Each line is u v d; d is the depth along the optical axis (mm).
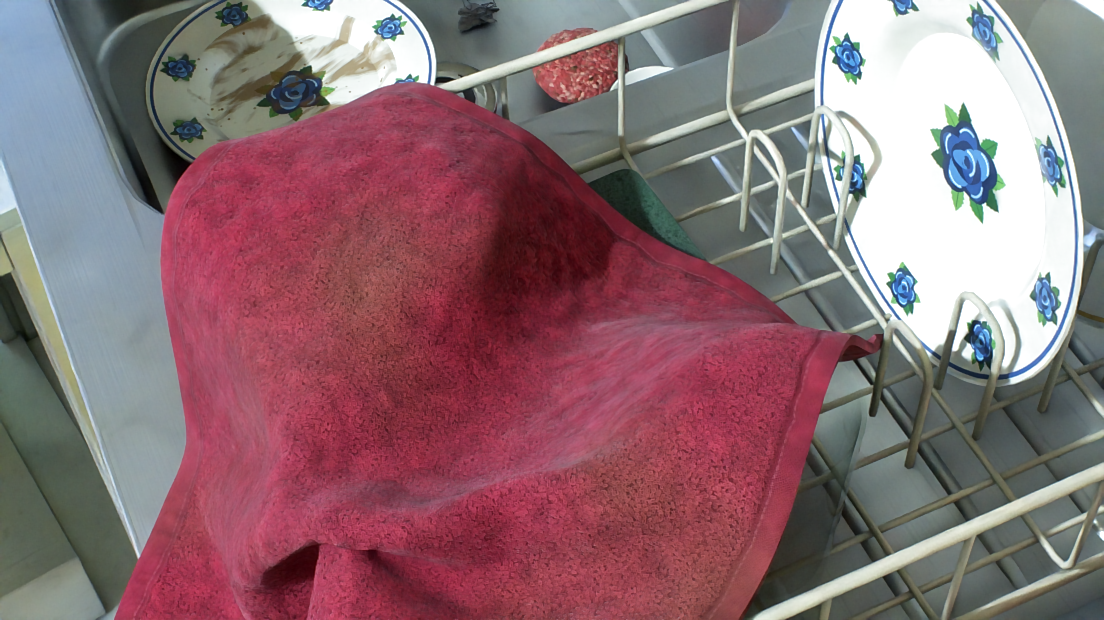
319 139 741
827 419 776
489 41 1158
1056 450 743
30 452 1613
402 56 1125
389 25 1142
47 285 829
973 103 708
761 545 605
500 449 667
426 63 1116
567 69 1104
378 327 676
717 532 610
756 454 612
